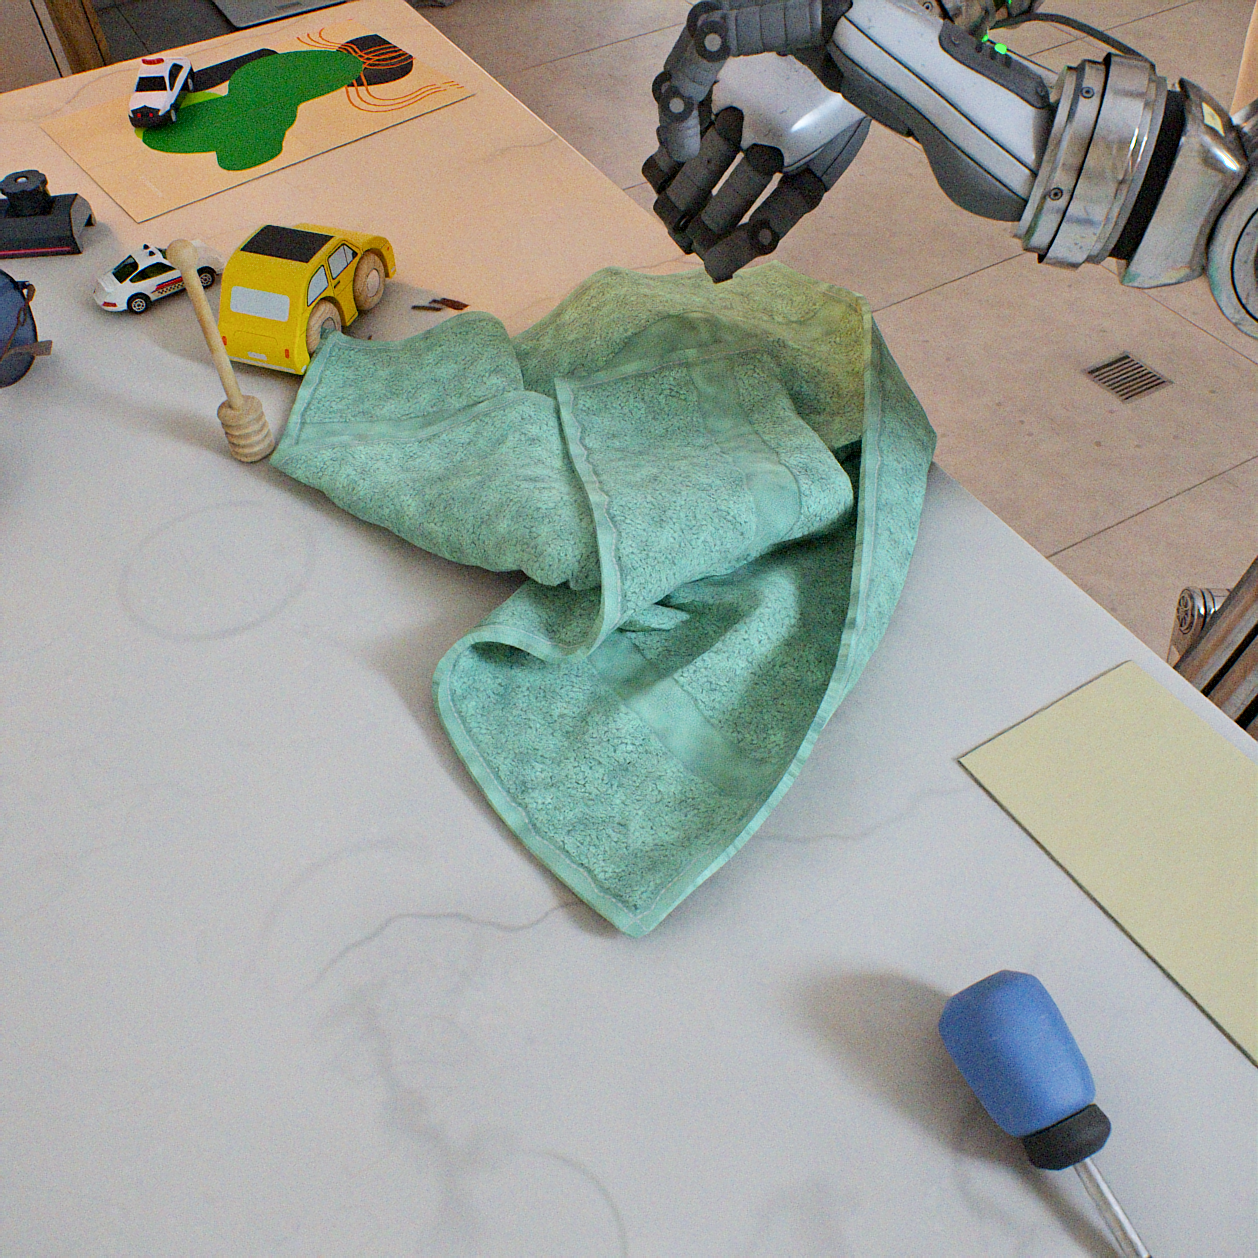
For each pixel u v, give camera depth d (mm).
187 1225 343
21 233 684
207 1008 386
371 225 698
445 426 552
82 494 555
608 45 2827
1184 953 379
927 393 1920
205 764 450
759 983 382
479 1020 379
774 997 379
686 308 573
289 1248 338
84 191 742
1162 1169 339
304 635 490
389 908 406
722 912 399
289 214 711
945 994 376
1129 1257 319
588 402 553
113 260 688
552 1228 338
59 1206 349
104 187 742
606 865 406
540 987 385
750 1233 334
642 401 550
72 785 447
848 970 383
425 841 423
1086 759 429
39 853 428
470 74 821
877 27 366
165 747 456
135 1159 356
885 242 2213
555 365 580
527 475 493
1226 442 1807
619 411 549
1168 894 393
